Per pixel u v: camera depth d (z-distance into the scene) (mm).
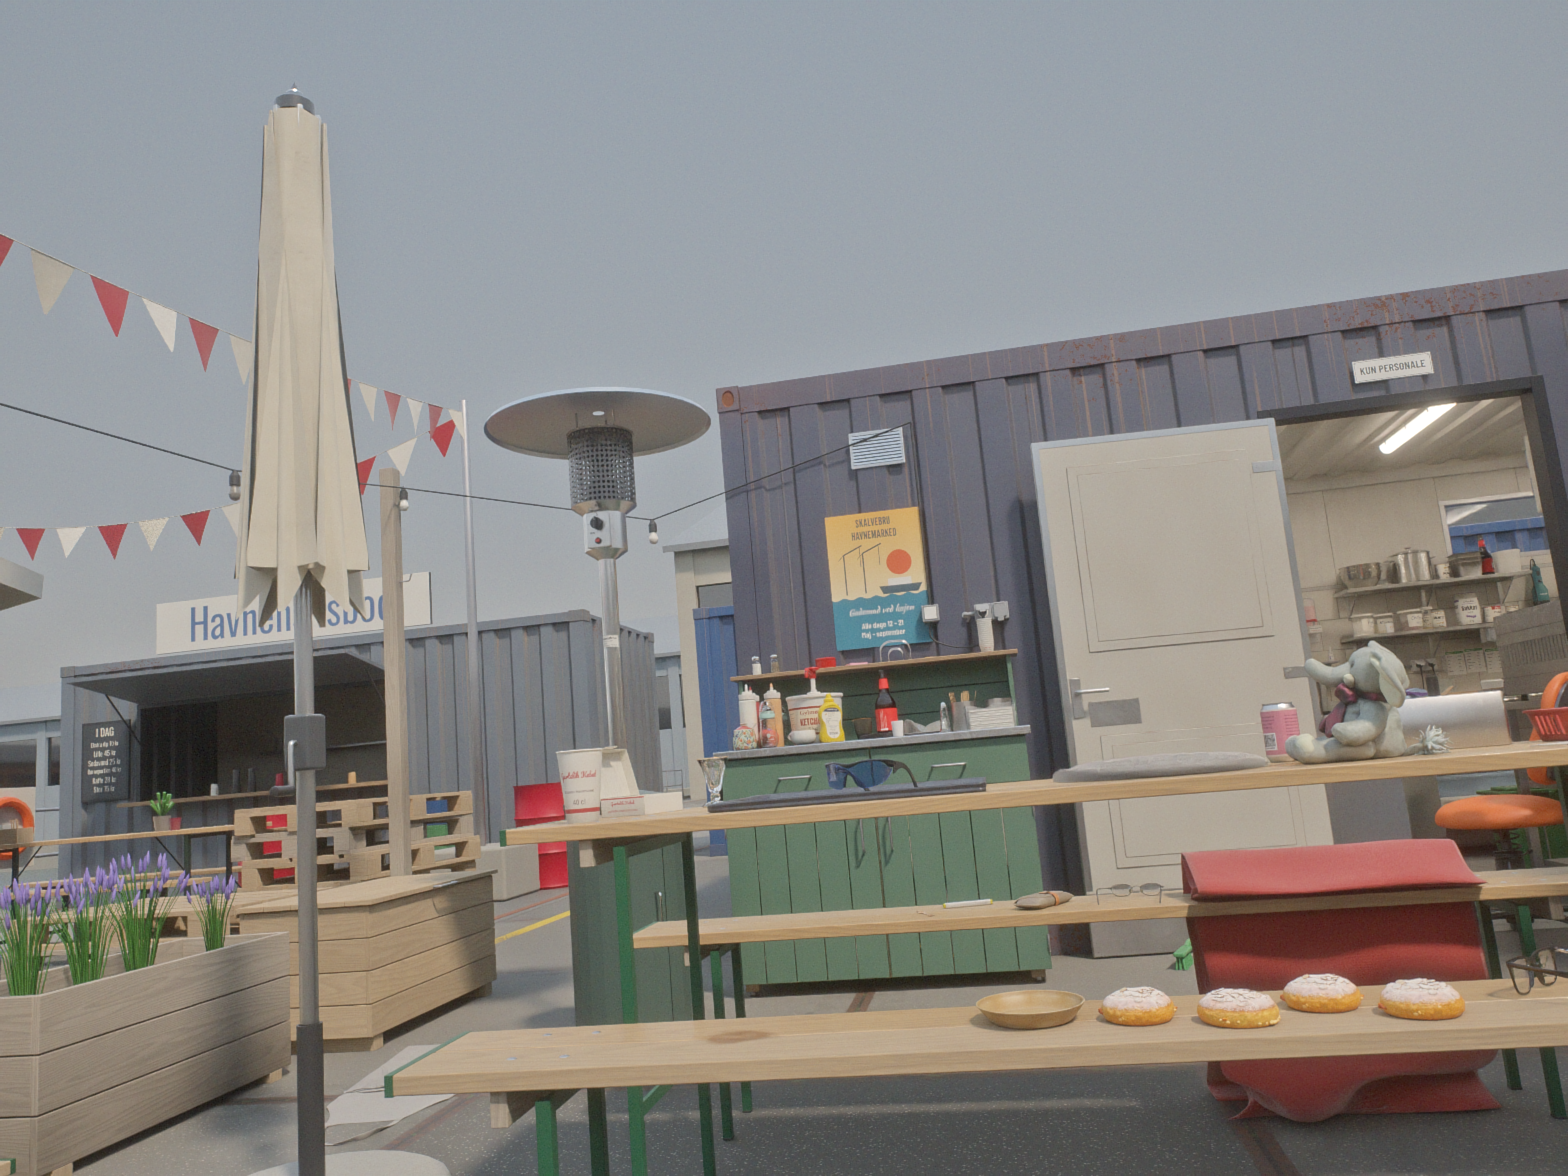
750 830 4272
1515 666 5095
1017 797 1898
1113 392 4837
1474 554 7068
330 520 2438
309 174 2574
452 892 4505
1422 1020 1377
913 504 4944
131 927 3356
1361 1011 1444
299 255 2528
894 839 4172
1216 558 4576
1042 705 4707
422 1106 3098
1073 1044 1404
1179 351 4807
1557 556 4481
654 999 3551
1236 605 4541
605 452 3893
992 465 4887
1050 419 4870
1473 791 6581
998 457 4887
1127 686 4539
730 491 5081
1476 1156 2144
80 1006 2839
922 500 4929
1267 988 2456
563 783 2128
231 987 3394
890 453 4965
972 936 4074
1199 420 4755
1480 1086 2427
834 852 4204
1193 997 1598
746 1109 2805
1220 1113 2507
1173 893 2665
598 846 2063
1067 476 4686
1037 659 4738
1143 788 1863
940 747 4189
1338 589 7385
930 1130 2557
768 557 5011
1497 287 4611
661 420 4120
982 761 4154
